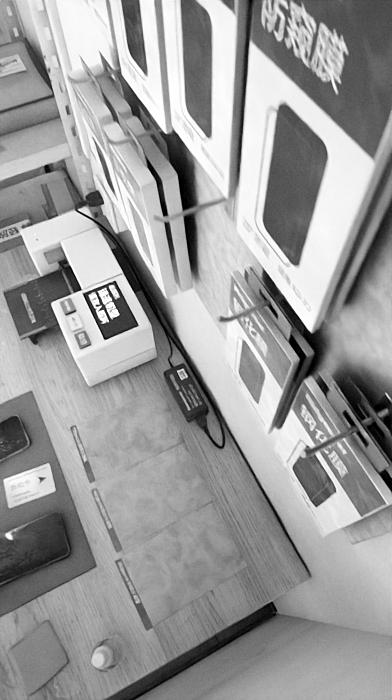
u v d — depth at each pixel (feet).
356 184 0.640
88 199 2.938
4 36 4.979
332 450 1.105
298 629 2.980
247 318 1.269
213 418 2.929
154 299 3.369
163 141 1.388
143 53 1.171
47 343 3.193
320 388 1.124
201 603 2.436
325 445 0.955
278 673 2.164
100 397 3.000
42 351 3.163
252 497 2.697
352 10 0.517
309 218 0.788
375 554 1.565
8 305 3.139
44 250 3.087
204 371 2.886
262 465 2.515
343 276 0.846
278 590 2.464
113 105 1.585
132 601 2.441
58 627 2.384
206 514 2.651
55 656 2.304
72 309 2.793
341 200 0.686
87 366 2.788
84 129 3.133
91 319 2.781
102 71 1.678
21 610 2.421
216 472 2.767
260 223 0.971
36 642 2.336
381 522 1.273
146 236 1.698
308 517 2.119
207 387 3.006
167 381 2.977
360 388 1.077
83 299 2.851
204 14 0.817
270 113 0.760
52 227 3.134
